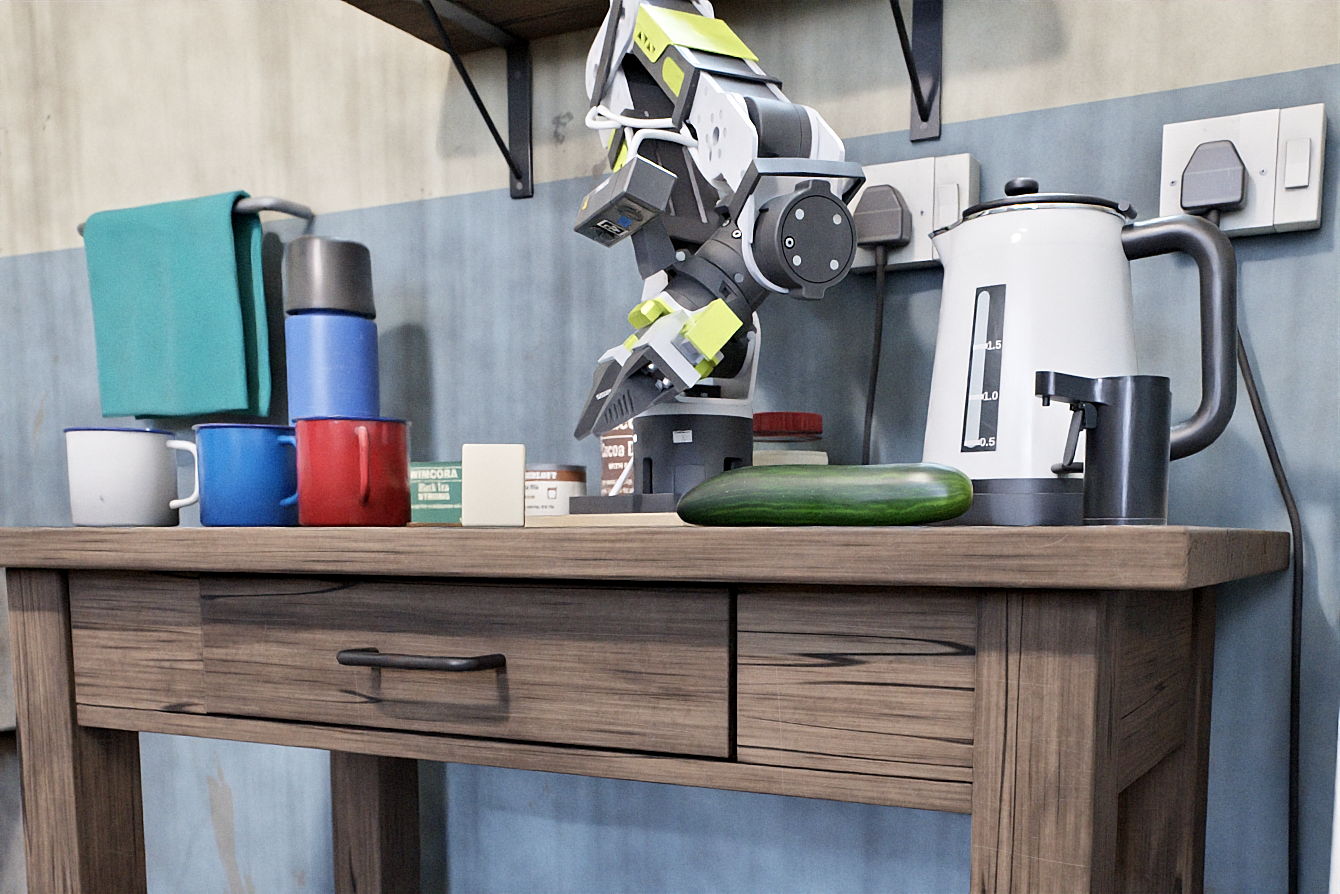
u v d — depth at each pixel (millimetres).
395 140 1472
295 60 1524
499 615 883
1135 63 1114
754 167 861
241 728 1011
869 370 1250
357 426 983
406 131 1463
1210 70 1089
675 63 961
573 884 1471
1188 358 1119
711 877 1389
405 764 1452
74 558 1004
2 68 1746
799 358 1281
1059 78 1143
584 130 1361
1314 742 1106
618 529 783
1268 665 1116
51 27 1696
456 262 1451
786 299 1280
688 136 952
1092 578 659
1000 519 880
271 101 1547
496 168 1415
